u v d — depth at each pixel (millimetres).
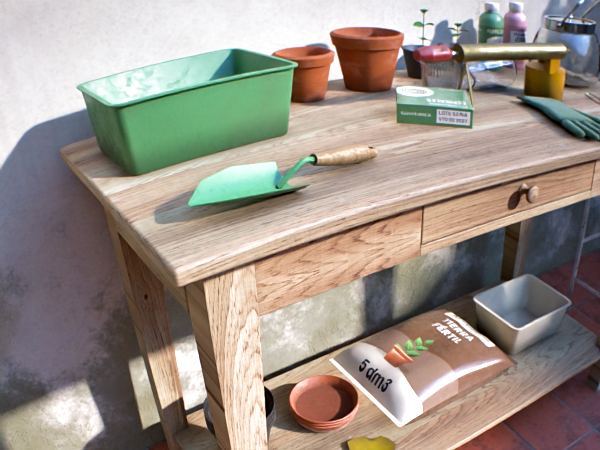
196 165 866
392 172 806
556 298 1557
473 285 1887
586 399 1588
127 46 980
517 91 1143
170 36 1008
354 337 1739
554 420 1541
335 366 1538
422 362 1397
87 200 1128
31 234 1106
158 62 1030
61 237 1144
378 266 880
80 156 956
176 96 797
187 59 962
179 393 1347
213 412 942
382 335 1486
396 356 1425
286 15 1087
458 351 1414
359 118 988
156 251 685
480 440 1514
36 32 880
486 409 1394
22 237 1099
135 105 775
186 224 726
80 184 1101
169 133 833
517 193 945
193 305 808
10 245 1095
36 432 1371
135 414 1496
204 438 1391
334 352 1578
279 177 786
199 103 823
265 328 1553
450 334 1465
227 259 674
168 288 879
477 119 984
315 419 1383
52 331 1251
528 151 869
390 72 1089
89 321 1286
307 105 1058
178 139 847
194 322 835
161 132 825
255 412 915
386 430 1371
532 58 999
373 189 767
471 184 796
